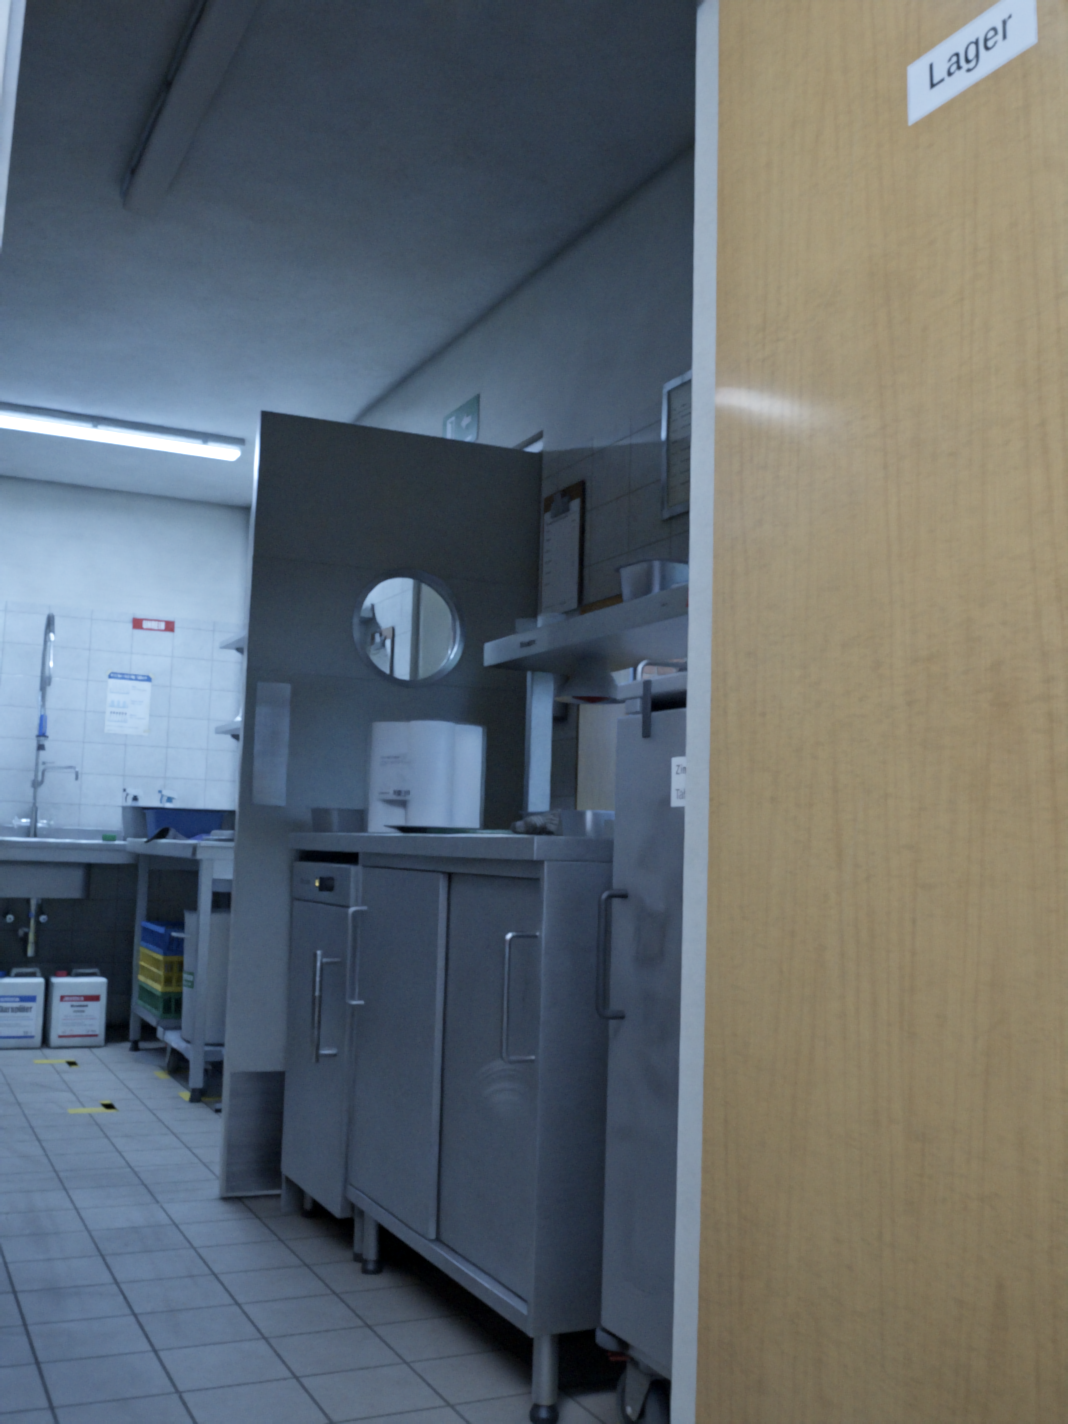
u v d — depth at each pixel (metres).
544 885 2.172
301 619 3.620
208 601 6.863
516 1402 2.207
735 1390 1.358
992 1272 1.067
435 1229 2.505
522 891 2.294
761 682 1.414
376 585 3.708
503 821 3.802
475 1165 2.382
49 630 6.161
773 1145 1.336
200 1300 2.650
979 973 1.107
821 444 1.351
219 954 4.941
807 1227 1.278
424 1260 2.970
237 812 3.526
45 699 6.232
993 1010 1.090
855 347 1.312
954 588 1.167
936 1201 1.129
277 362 4.842
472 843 2.389
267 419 3.628
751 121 1.505
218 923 4.952
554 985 2.164
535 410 3.954
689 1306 1.503
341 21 2.791
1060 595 1.060
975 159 1.177
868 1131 1.213
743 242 1.503
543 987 2.155
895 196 1.273
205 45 2.758
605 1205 2.046
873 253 1.297
